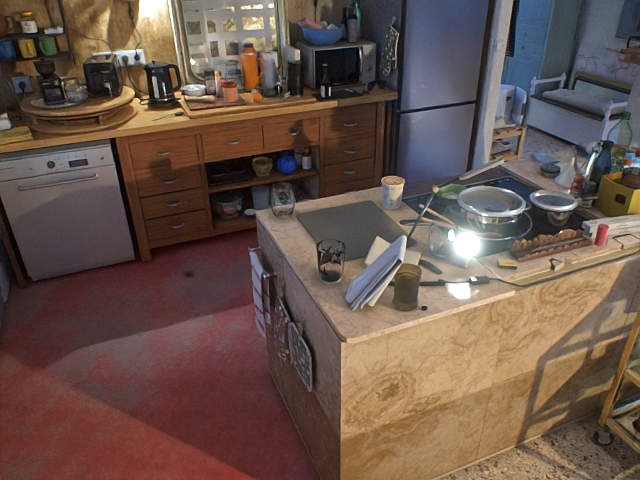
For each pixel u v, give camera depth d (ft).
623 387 7.377
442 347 5.386
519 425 6.743
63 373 8.270
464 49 11.327
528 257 5.757
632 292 6.316
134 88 11.233
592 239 6.149
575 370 6.647
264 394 7.837
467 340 5.493
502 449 6.861
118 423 7.414
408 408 5.645
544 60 17.264
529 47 17.680
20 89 10.394
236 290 10.102
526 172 7.832
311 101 10.695
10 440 7.193
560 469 6.689
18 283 10.409
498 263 5.682
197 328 9.156
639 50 7.406
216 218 11.681
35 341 8.926
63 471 6.768
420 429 5.921
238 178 11.326
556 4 16.435
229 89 10.303
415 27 10.650
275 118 10.631
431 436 6.073
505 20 11.464
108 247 10.465
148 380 8.115
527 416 6.715
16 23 9.911
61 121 9.434
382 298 5.229
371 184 12.298
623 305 6.374
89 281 10.433
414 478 6.353
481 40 11.387
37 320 9.408
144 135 9.791
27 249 9.869
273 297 6.913
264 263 6.984
